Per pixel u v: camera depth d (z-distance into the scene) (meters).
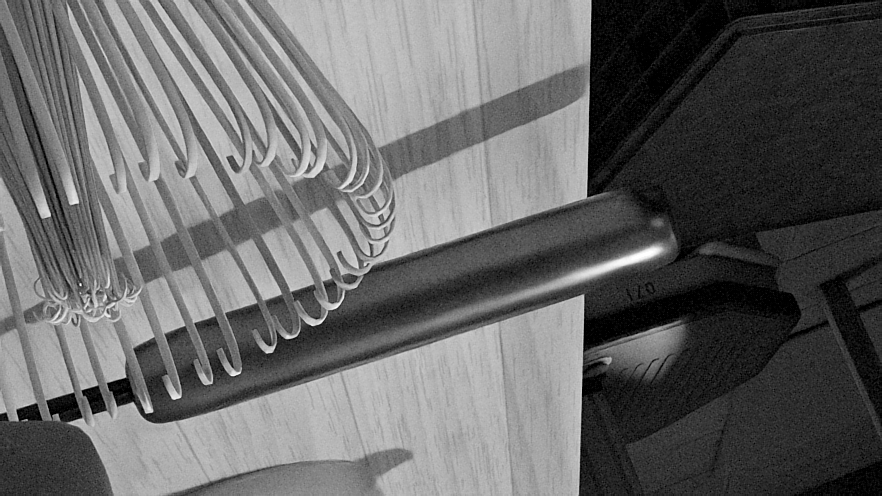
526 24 0.467
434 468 0.740
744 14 1.674
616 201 0.486
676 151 1.842
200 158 0.468
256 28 0.220
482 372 0.666
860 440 5.140
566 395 0.719
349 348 0.488
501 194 0.546
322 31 0.437
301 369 0.490
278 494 0.703
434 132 0.499
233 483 0.676
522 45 0.475
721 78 1.737
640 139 1.788
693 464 4.745
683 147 1.839
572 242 0.484
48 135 0.201
